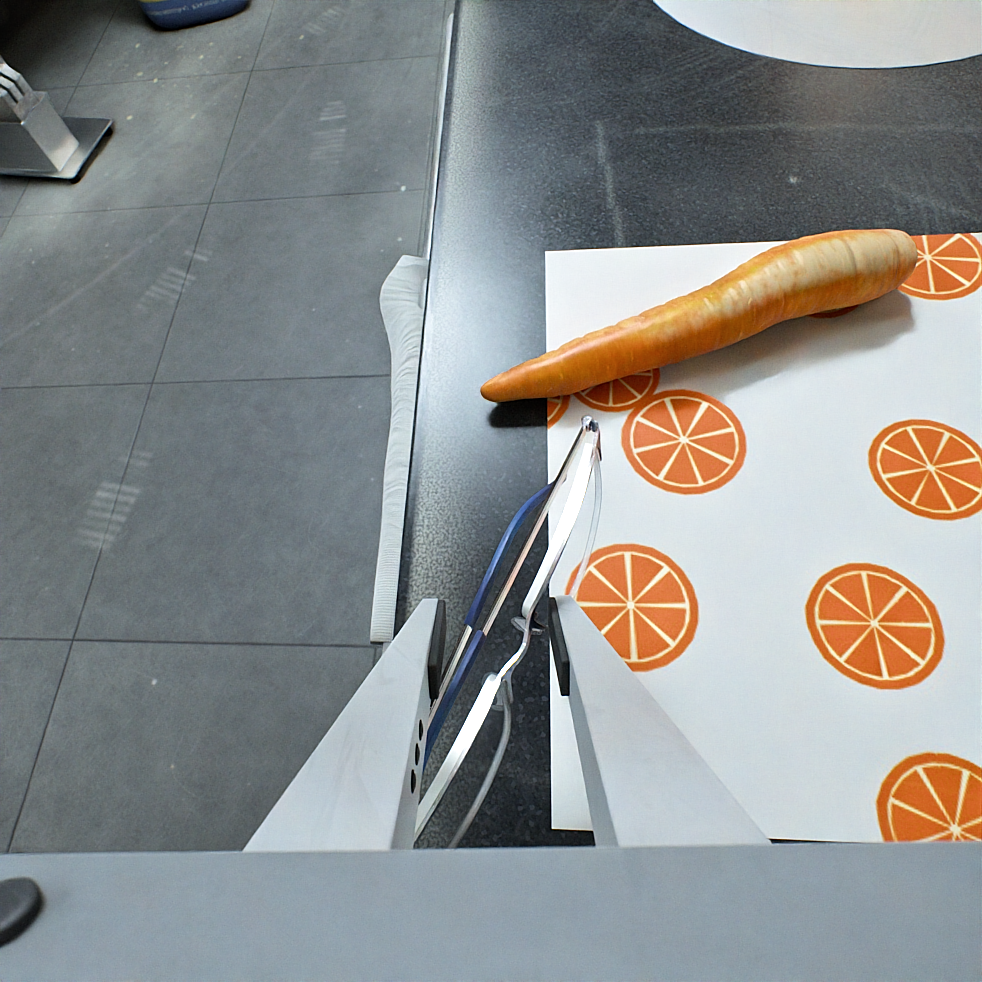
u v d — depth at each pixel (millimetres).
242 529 1300
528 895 57
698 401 264
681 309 254
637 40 377
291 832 91
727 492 245
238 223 1705
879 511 236
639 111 349
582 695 123
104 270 1678
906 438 248
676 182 322
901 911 54
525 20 397
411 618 160
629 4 394
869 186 308
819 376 264
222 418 1427
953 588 221
